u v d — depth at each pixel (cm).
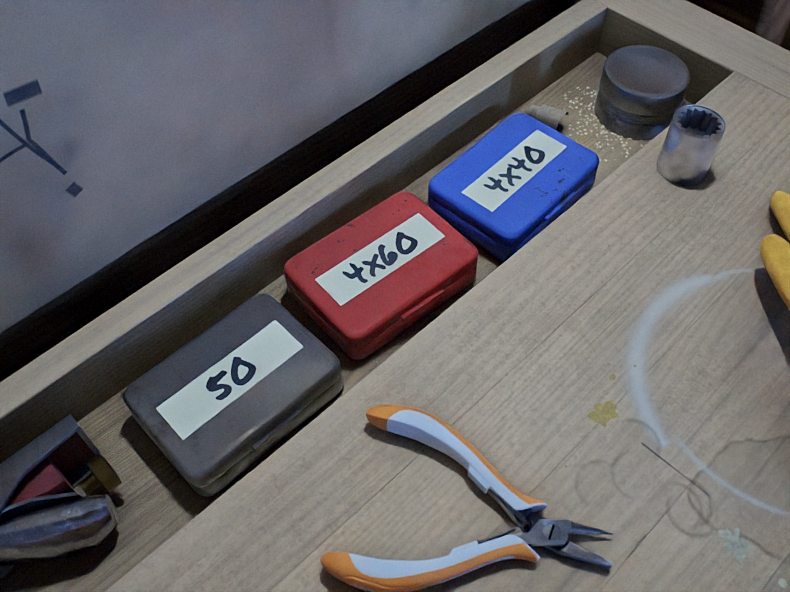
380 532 37.5
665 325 44.5
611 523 37.6
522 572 36.2
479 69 58.7
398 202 52.6
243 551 37.0
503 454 39.8
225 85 45.9
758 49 60.0
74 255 45.3
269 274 51.7
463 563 35.2
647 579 35.9
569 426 40.7
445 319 44.9
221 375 44.6
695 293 45.8
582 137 60.8
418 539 37.2
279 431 43.4
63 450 42.2
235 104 47.4
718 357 43.1
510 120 57.5
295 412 44.0
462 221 53.3
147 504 43.2
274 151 52.6
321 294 48.1
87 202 43.6
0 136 37.3
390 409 39.5
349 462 39.7
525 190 53.2
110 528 40.2
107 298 51.2
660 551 36.7
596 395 41.8
